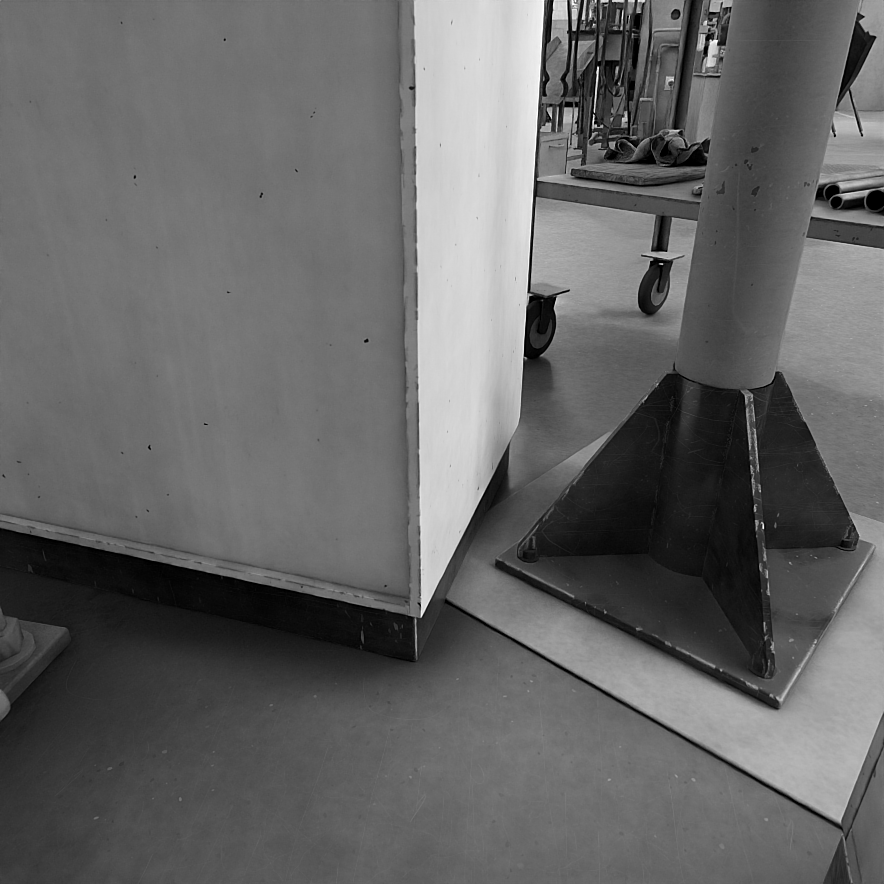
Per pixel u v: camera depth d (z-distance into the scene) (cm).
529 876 65.2
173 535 91.8
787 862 66.4
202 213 70.8
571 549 103.6
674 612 93.6
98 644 91.1
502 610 96.2
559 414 152.3
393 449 76.1
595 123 946.2
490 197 87.3
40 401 88.5
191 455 85.0
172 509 89.8
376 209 65.4
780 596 96.5
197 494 87.4
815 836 68.7
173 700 83.1
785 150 75.5
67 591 100.3
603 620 94.3
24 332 84.4
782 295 83.2
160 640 91.8
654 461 97.9
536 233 319.3
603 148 648.9
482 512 114.6
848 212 128.0
